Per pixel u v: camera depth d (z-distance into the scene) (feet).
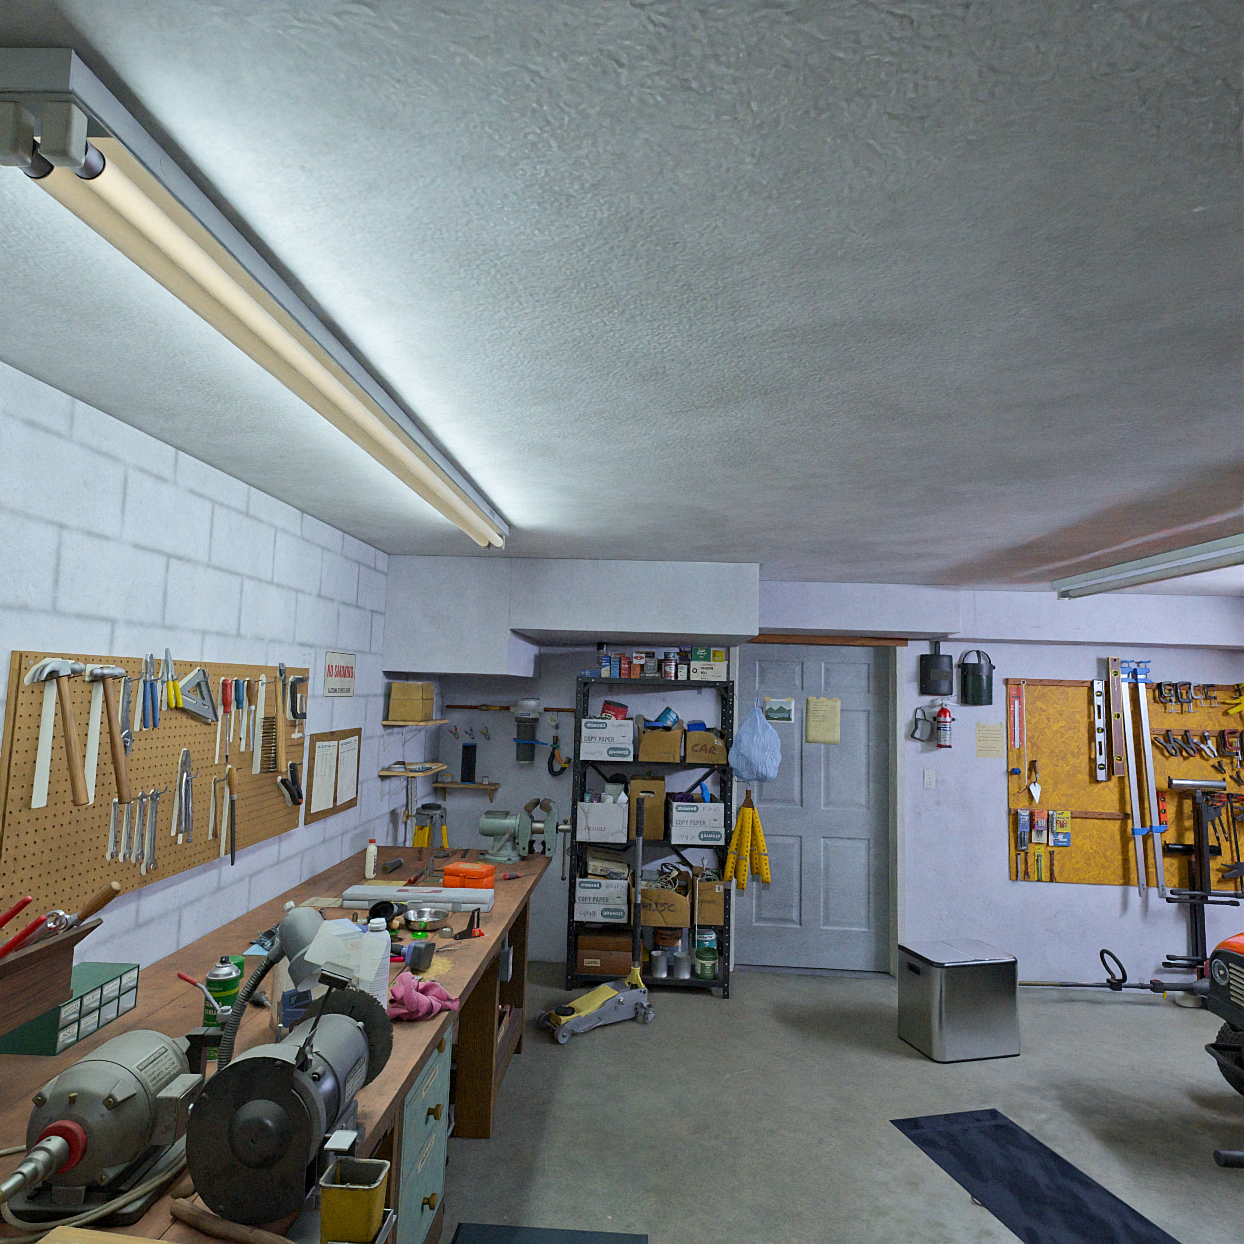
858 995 15.154
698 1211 8.757
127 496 6.907
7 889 5.659
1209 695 16.256
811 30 2.593
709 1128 10.399
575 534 11.145
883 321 4.559
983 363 5.090
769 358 5.102
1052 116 2.945
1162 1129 10.821
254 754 9.013
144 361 5.489
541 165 3.291
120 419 6.755
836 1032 13.466
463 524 9.220
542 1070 11.809
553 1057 12.229
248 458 7.814
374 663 12.950
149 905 7.365
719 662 15.362
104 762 6.591
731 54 2.697
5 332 5.107
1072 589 13.608
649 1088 11.378
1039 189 3.359
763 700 17.021
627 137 3.110
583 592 13.230
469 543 12.119
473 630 13.261
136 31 2.694
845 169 3.261
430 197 3.531
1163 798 16.073
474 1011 10.151
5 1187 3.522
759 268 4.030
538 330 4.803
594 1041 12.820
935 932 16.123
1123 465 7.178
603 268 4.074
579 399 5.926
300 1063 3.966
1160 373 5.178
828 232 3.703
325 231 3.827
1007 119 2.964
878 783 16.750
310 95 2.949
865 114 2.954
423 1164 7.089
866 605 15.034
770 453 7.113
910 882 16.235
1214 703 16.237
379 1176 3.826
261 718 9.062
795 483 8.098
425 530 11.197
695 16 2.552
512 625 13.237
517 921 12.478
